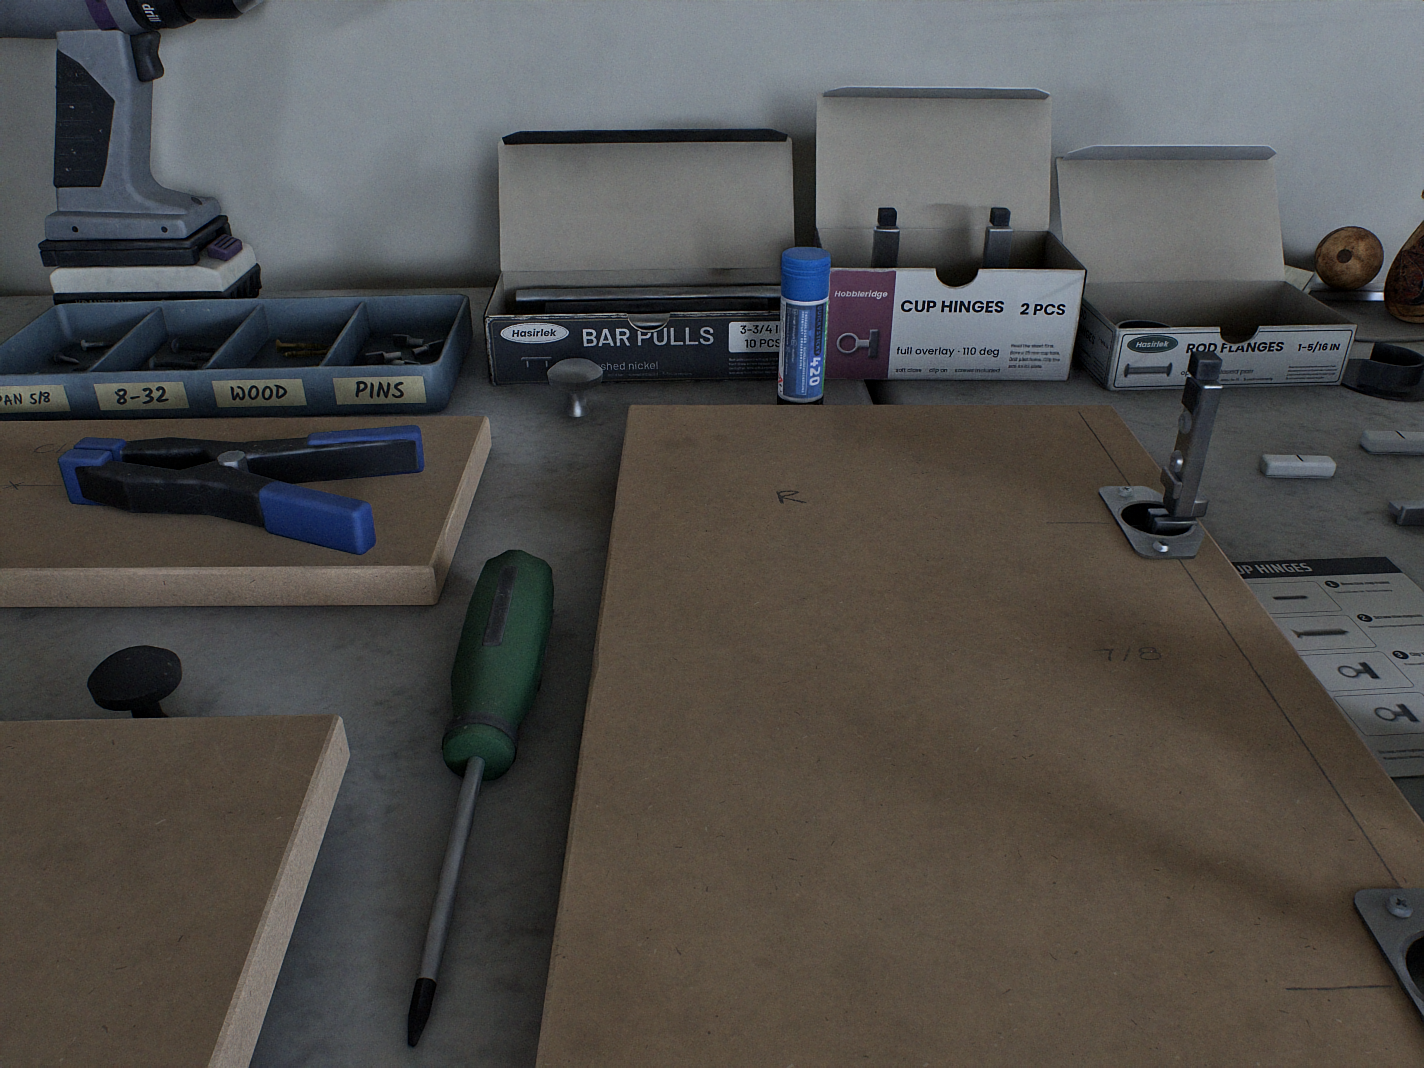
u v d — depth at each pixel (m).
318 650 0.445
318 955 0.318
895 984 0.288
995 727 0.376
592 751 0.366
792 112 0.808
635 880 0.319
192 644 0.448
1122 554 0.472
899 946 0.299
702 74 0.794
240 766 0.331
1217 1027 0.276
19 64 0.773
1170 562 0.466
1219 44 0.792
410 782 0.380
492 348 0.661
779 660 0.408
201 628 0.457
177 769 0.329
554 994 0.286
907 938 0.301
